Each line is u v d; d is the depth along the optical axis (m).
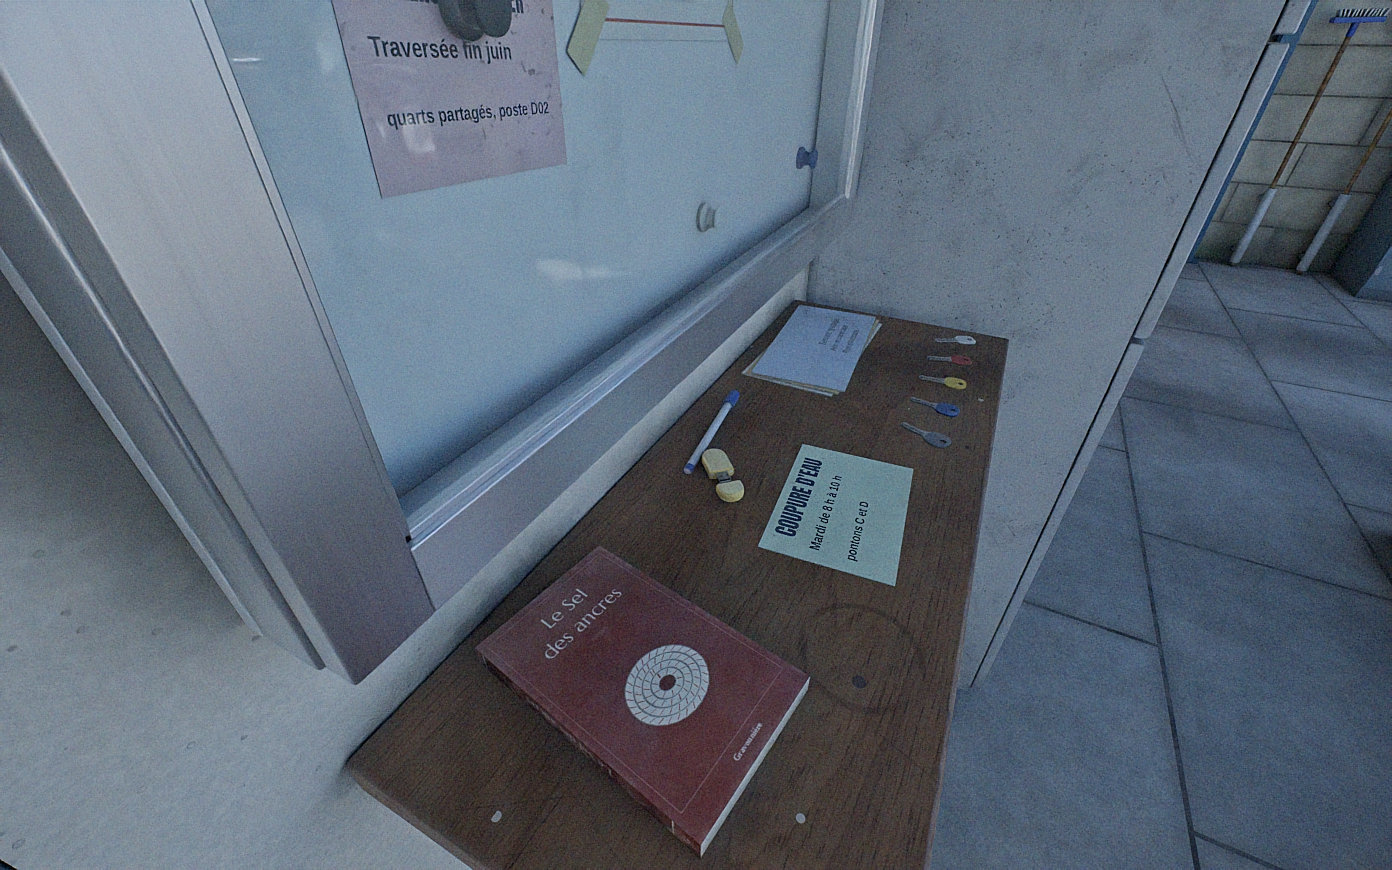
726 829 0.296
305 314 0.175
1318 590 1.580
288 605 0.216
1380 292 3.275
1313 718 1.285
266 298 0.164
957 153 0.744
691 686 0.344
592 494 0.493
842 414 0.616
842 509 0.493
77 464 0.191
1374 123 3.255
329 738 0.312
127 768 0.228
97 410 0.192
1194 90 0.618
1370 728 1.267
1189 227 0.678
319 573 0.201
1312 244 3.536
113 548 0.205
